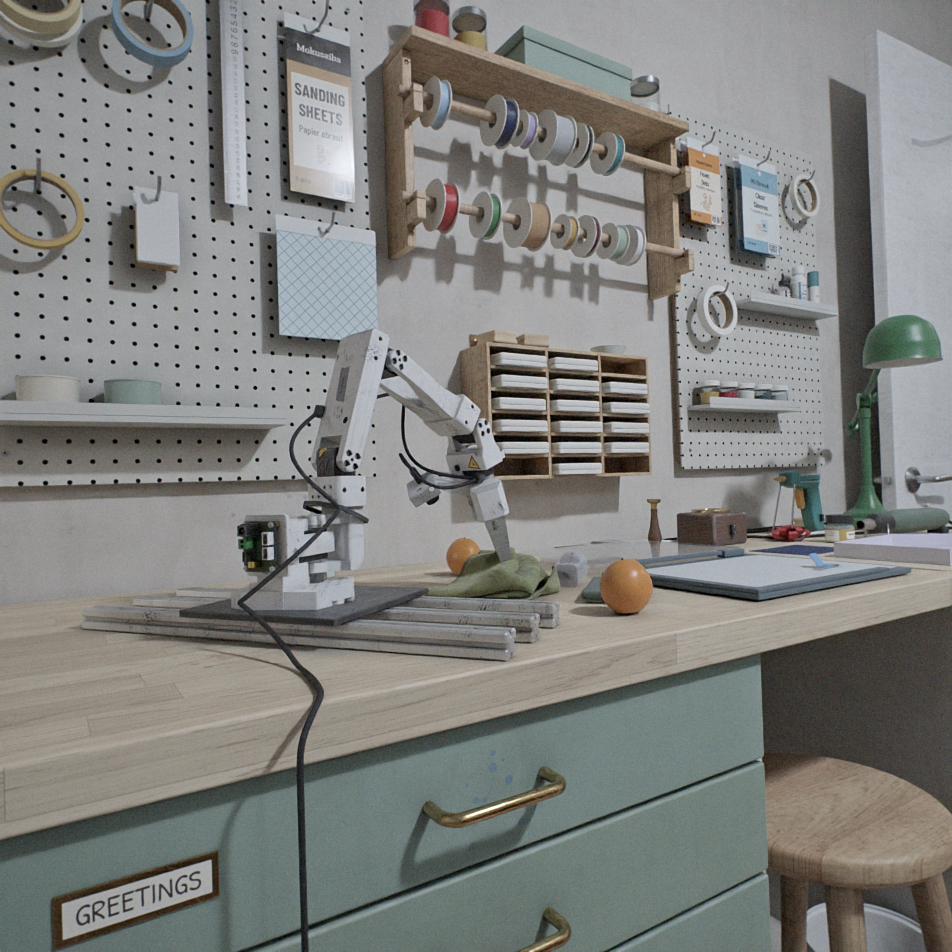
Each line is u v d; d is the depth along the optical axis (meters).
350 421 0.648
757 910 0.640
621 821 0.556
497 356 1.125
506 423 1.119
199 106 0.957
